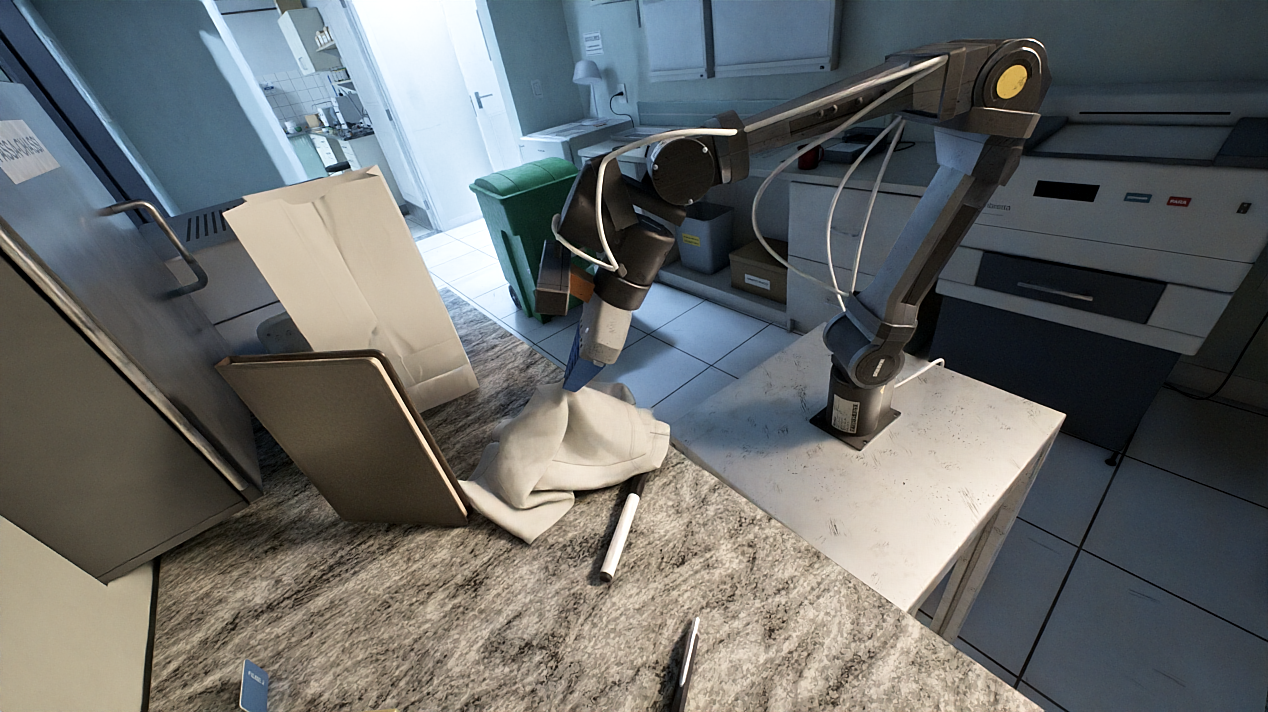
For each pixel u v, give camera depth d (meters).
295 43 5.679
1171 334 1.203
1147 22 1.366
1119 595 1.171
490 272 3.554
